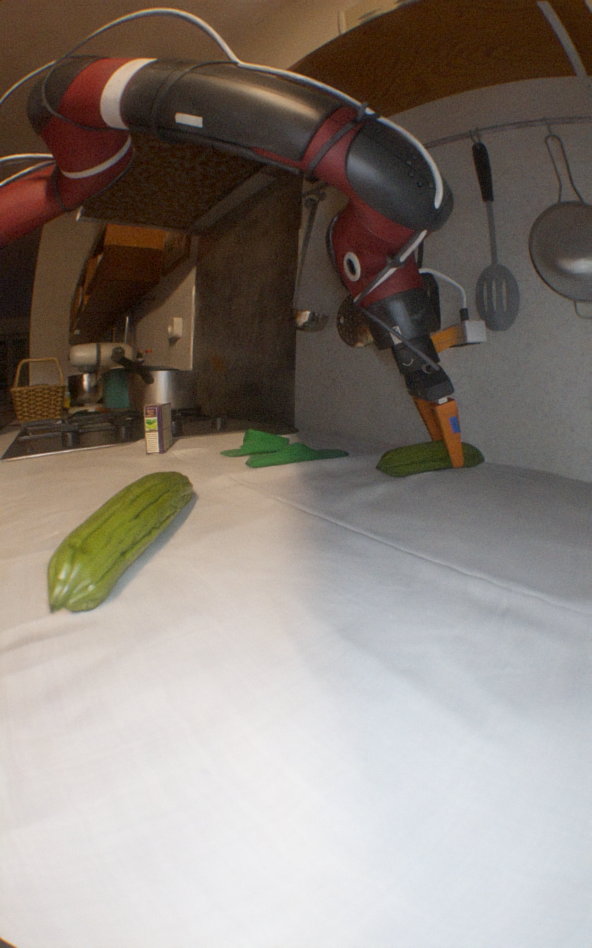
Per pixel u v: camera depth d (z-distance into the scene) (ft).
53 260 8.274
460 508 0.922
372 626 0.445
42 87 0.337
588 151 0.746
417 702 0.305
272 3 1.509
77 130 0.597
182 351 4.083
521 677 0.314
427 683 0.332
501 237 1.267
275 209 2.463
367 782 0.213
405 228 0.790
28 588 0.447
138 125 0.581
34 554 0.561
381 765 0.231
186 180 2.263
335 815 0.181
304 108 0.524
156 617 0.440
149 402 2.396
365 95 1.271
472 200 1.306
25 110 2.441
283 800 0.196
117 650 0.360
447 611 0.468
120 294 5.024
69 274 8.841
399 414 1.939
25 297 15.211
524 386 1.376
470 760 0.219
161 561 0.603
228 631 0.428
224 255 3.144
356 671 0.360
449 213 0.731
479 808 0.164
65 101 0.429
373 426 2.093
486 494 1.052
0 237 0.925
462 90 1.029
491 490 1.097
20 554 0.550
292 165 0.678
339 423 2.299
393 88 1.160
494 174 1.160
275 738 0.265
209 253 3.377
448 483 1.179
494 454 1.547
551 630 0.387
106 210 2.502
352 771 0.226
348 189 0.704
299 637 0.423
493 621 0.431
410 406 1.875
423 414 1.418
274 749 0.252
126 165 0.983
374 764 0.232
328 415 2.364
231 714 0.291
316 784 0.213
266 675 0.352
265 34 1.974
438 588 0.533
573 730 0.214
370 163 0.614
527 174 1.033
